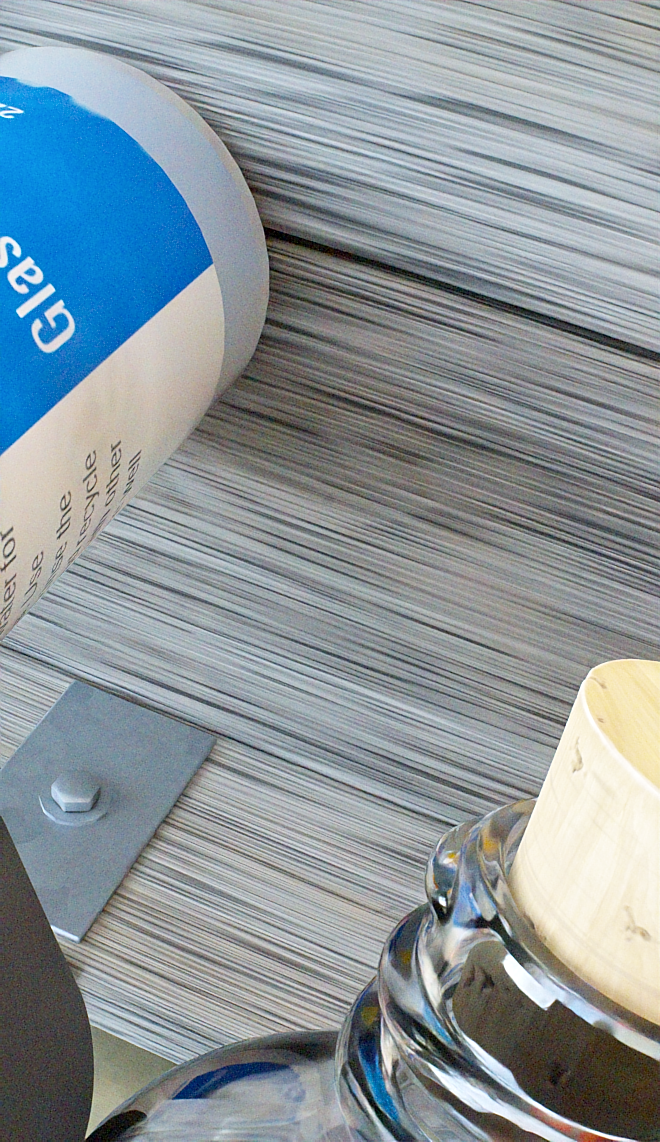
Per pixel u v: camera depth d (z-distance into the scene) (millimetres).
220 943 281
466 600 278
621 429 245
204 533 294
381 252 244
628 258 228
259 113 238
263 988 274
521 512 262
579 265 232
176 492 291
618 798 51
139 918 282
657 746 53
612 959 52
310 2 223
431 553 275
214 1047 270
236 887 292
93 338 202
